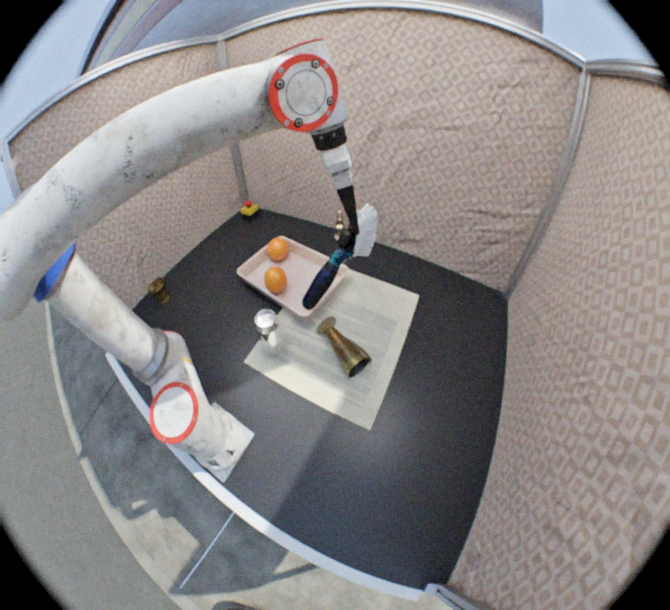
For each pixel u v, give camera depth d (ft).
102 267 2.024
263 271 2.992
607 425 0.536
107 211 0.465
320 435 1.831
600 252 0.908
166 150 0.474
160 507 3.225
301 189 3.327
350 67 1.872
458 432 1.786
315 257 2.985
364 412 1.947
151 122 0.402
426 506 1.435
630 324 0.554
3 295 0.201
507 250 2.384
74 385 4.562
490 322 2.487
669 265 0.269
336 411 1.956
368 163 2.611
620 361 0.581
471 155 1.964
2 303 0.203
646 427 0.271
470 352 2.264
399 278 2.905
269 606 2.261
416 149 2.228
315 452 1.744
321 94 0.633
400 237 3.089
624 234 0.644
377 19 1.363
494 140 1.727
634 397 0.411
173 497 3.441
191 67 1.891
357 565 1.176
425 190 2.496
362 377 2.145
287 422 1.893
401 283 2.854
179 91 0.423
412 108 1.938
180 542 2.838
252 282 2.648
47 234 0.303
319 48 0.771
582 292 1.088
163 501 3.330
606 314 0.782
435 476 1.579
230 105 0.511
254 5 1.604
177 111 0.432
